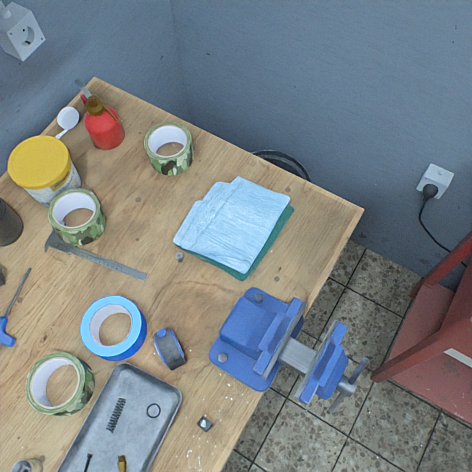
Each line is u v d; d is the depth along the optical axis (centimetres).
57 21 102.5
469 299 96.6
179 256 93.6
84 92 96.4
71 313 90.6
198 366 85.8
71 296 92.1
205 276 93.0
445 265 149.8
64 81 113.1
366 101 125.2
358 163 149.0
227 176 102.5
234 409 82.5
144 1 125.2
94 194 101.6
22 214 100.0
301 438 162.7
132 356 86.9
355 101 127.5
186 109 176.5
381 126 129.8
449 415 164.4
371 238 183.1
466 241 133.7
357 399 167.5
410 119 122.0
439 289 167.5
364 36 108.9
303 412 166.2
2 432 82.0
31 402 78.4
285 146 163.6
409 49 105.2
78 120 110.0
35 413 83.2
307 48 121.4
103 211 99.8
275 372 83.5
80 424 82.2
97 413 82.0
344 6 105.3
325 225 96.9
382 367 157.2
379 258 189.7
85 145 107.0
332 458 159.9
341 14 107.4
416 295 167.9
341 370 77.0
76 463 79.3
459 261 143.6
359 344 175.6
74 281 93.4
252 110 156.8
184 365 85.9
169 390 83.4
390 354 158.6
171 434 81.1
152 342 87.8
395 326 178.0
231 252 92.3
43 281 93.5
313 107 138.8
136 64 135.4
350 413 165.7
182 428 81.5
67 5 102.9
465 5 90.5
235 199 97.6
